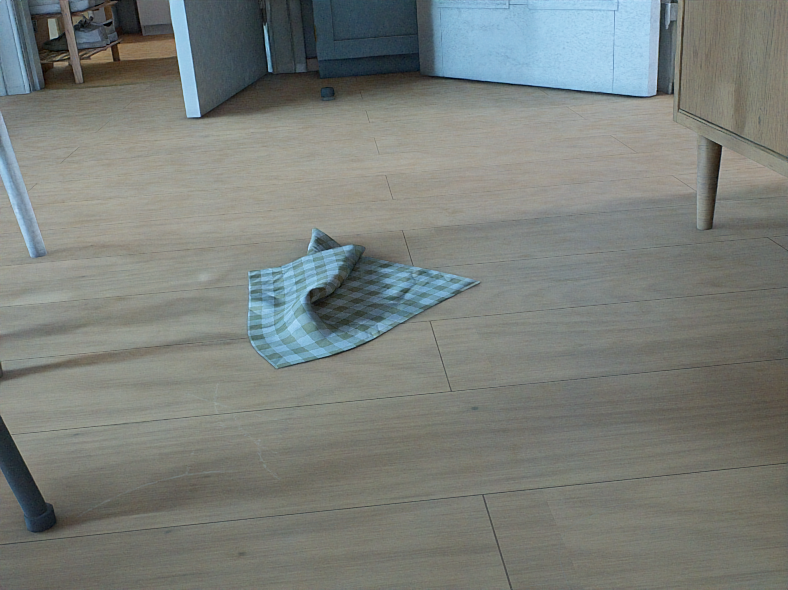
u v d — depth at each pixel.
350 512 0.766
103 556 0.733
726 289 1.163
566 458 0.820
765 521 0.717
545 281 1.232
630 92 2.452
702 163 1.349
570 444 0.842
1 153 1.399
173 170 2.016
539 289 1.207
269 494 0.799
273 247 1.453
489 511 0.754
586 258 1.306
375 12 3.090
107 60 4.270
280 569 0.702
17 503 0.813
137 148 2.273
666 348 1.016
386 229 1.501
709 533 0.707
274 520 0.762
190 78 2.564
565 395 0.930
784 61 1.034
